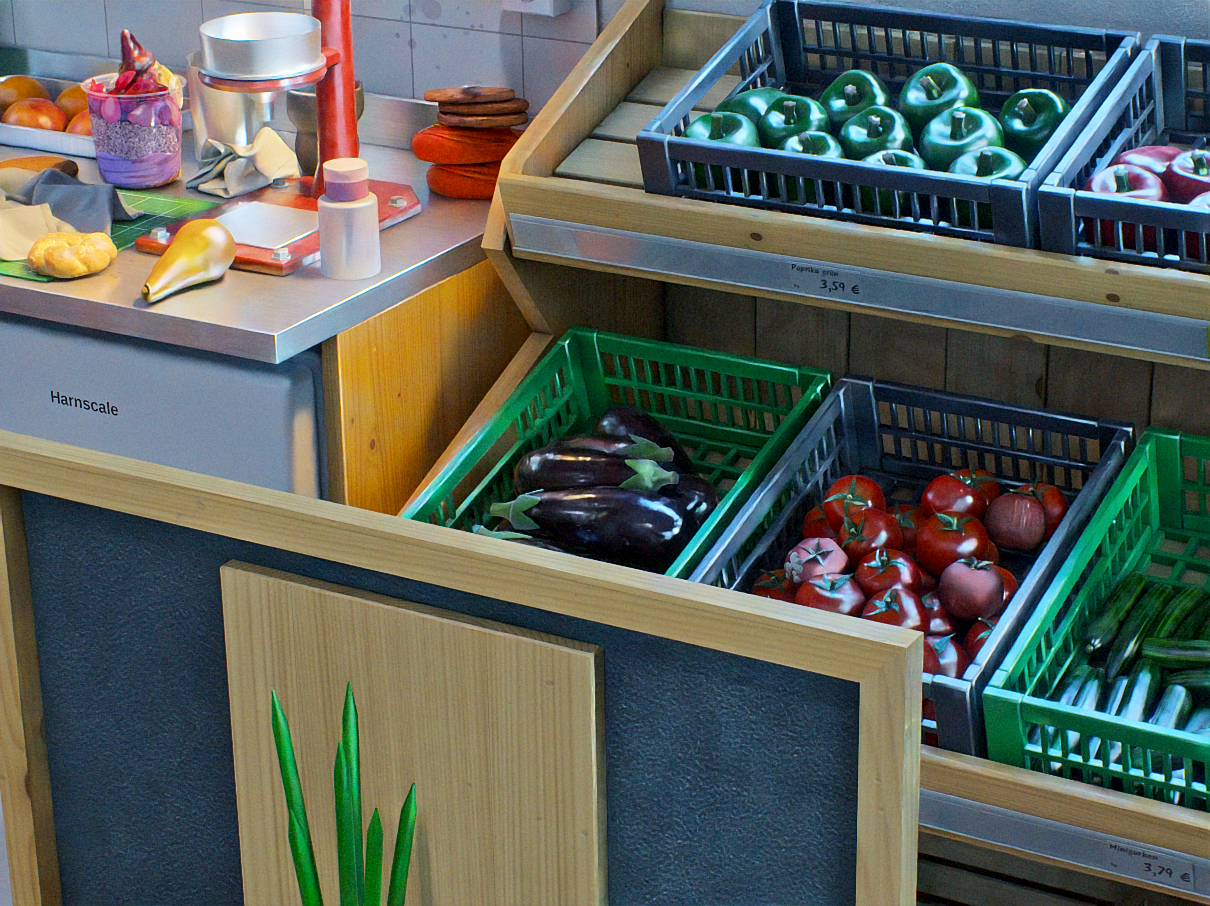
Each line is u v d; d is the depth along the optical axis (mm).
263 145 3125
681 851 1355
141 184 3131
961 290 2600
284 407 2767
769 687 1296
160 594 1476
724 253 2717
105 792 1547
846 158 2698
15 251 2909
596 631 1337
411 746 1405
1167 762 2306
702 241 2723
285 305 2761
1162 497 2655
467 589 1348
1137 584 2571
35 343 2908
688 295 3152
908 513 2669
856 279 2651
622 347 2891
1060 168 2543
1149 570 2644
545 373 2871
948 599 2530
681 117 2766
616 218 2761
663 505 2654
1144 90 2698
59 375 2905
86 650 1518
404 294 2863
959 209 2587
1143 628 2521
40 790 1562
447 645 1371
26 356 2920
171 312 2747
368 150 3283
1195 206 2491
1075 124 2612
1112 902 3132
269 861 1483
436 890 1428
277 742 1307
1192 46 2693
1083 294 2535
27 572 1520
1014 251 2554
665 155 2708
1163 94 2739
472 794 1395
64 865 1584
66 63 3505
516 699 1360
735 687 1306
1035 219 2563
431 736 1396
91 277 2854
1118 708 2410
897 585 2540
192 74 3187
